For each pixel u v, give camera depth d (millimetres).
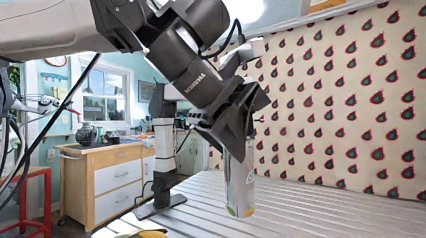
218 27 212
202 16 199
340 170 756
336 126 764
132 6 183
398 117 665
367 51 706
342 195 681
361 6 697
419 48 643
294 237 447
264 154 923
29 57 217
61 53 220
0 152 239
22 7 189
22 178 320
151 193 2180
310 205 604
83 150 1458
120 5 182
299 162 833
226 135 228
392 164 674
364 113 707
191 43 229
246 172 255
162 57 198
